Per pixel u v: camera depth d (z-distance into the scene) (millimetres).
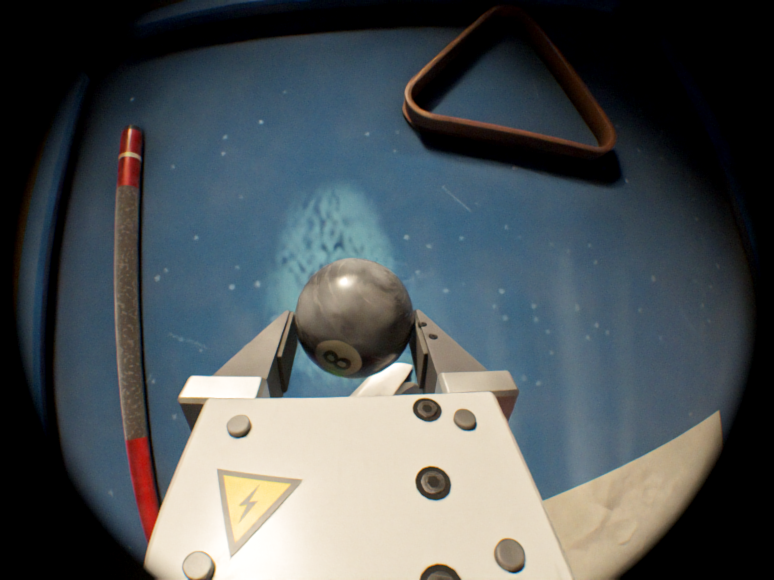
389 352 137
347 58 476
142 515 288
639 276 413
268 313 373
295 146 431
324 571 54
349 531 61
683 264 423
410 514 64
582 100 461
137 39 474
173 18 437
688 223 441
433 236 409
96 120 428
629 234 428
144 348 354
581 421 362
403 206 417
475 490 69
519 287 399
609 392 372
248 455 74
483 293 394
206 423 81
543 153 445
